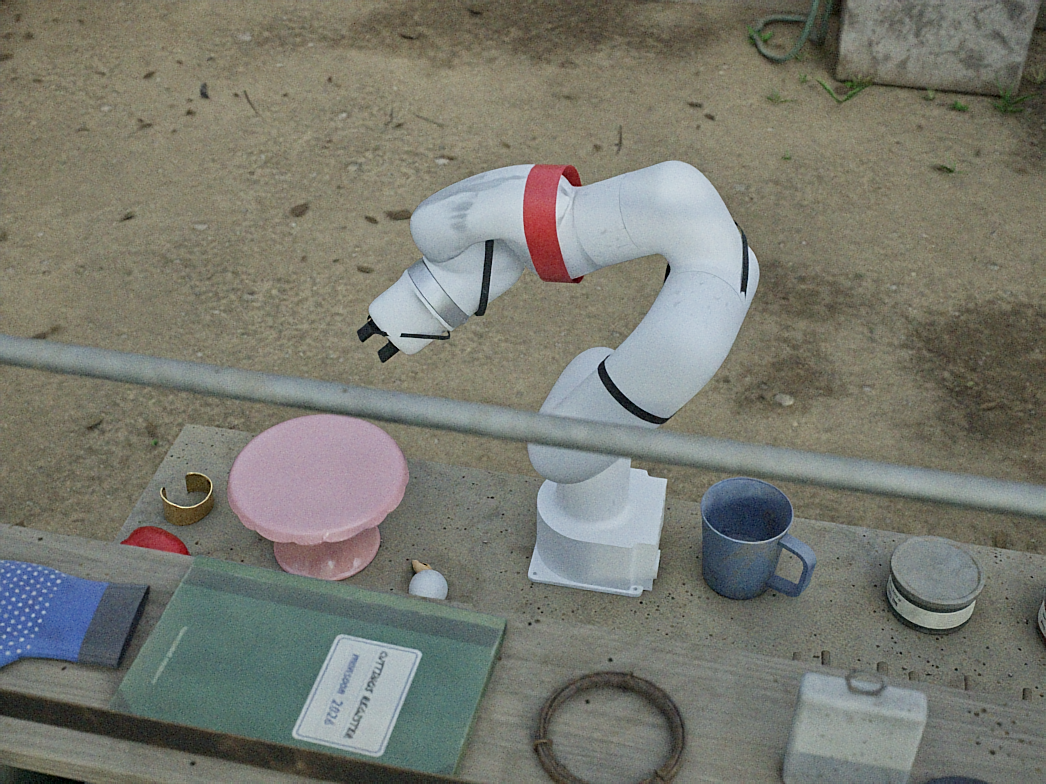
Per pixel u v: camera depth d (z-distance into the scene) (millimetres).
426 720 899
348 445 1539
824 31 4104
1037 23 4347
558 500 1511
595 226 1249
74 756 897
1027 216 3540
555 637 969
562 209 1263
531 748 898
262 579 996
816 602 1509
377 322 1362
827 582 1531
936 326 3192
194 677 928
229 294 3313
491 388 3037
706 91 4078
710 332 1180
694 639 1472
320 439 1547
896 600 1479
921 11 3908
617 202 1235
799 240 3466
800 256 3412
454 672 929
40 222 3567
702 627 1484
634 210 1225
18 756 906
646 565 1500
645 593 1522
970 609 1466
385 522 1611
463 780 800
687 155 3790
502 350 3137
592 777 881
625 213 1230
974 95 4038
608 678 929
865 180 3680
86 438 2923
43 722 868
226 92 4101
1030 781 875
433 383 3049
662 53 4271
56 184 3707
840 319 3213
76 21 4484
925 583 1458
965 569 1472
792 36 4344
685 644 963
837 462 703
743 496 1524
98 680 945
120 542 1593
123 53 4303
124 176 3740
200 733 833
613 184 1249
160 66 4234
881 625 1483
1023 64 3941
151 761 894
